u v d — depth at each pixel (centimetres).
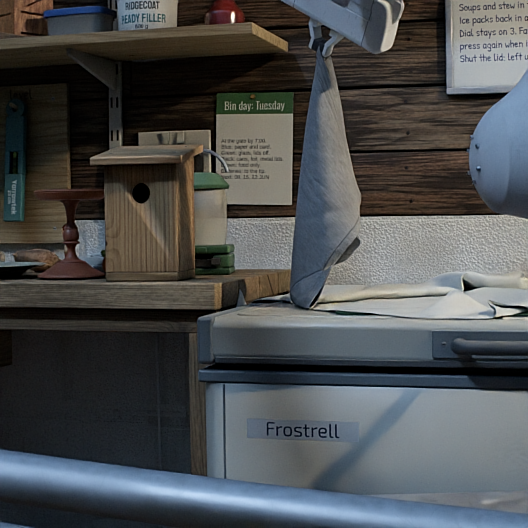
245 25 195.8
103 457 233.1
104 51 213.6
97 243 231.8
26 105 231.5
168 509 31.8
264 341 153.4
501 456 146.0
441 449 148.0
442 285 186.6
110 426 232.5
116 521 232.9
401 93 214.5
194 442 176.6
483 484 146.7
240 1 222.1
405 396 149.0
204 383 175.8
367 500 30.8
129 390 230.9
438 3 212.1
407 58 214.1
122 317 179.0
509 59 208.3
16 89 233.5
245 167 222.7
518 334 144.3
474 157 99.7
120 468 32.8
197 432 176.4
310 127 169.9
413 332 148.1
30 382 236.7
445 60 212.2
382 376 149.6
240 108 222.6
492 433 146.2
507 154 96.4
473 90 209.8
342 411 151.3
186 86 225.6
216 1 209.0
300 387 152.7
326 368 153.3
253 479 154.9
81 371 233.5
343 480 151.6
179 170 181.4
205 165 224.0
